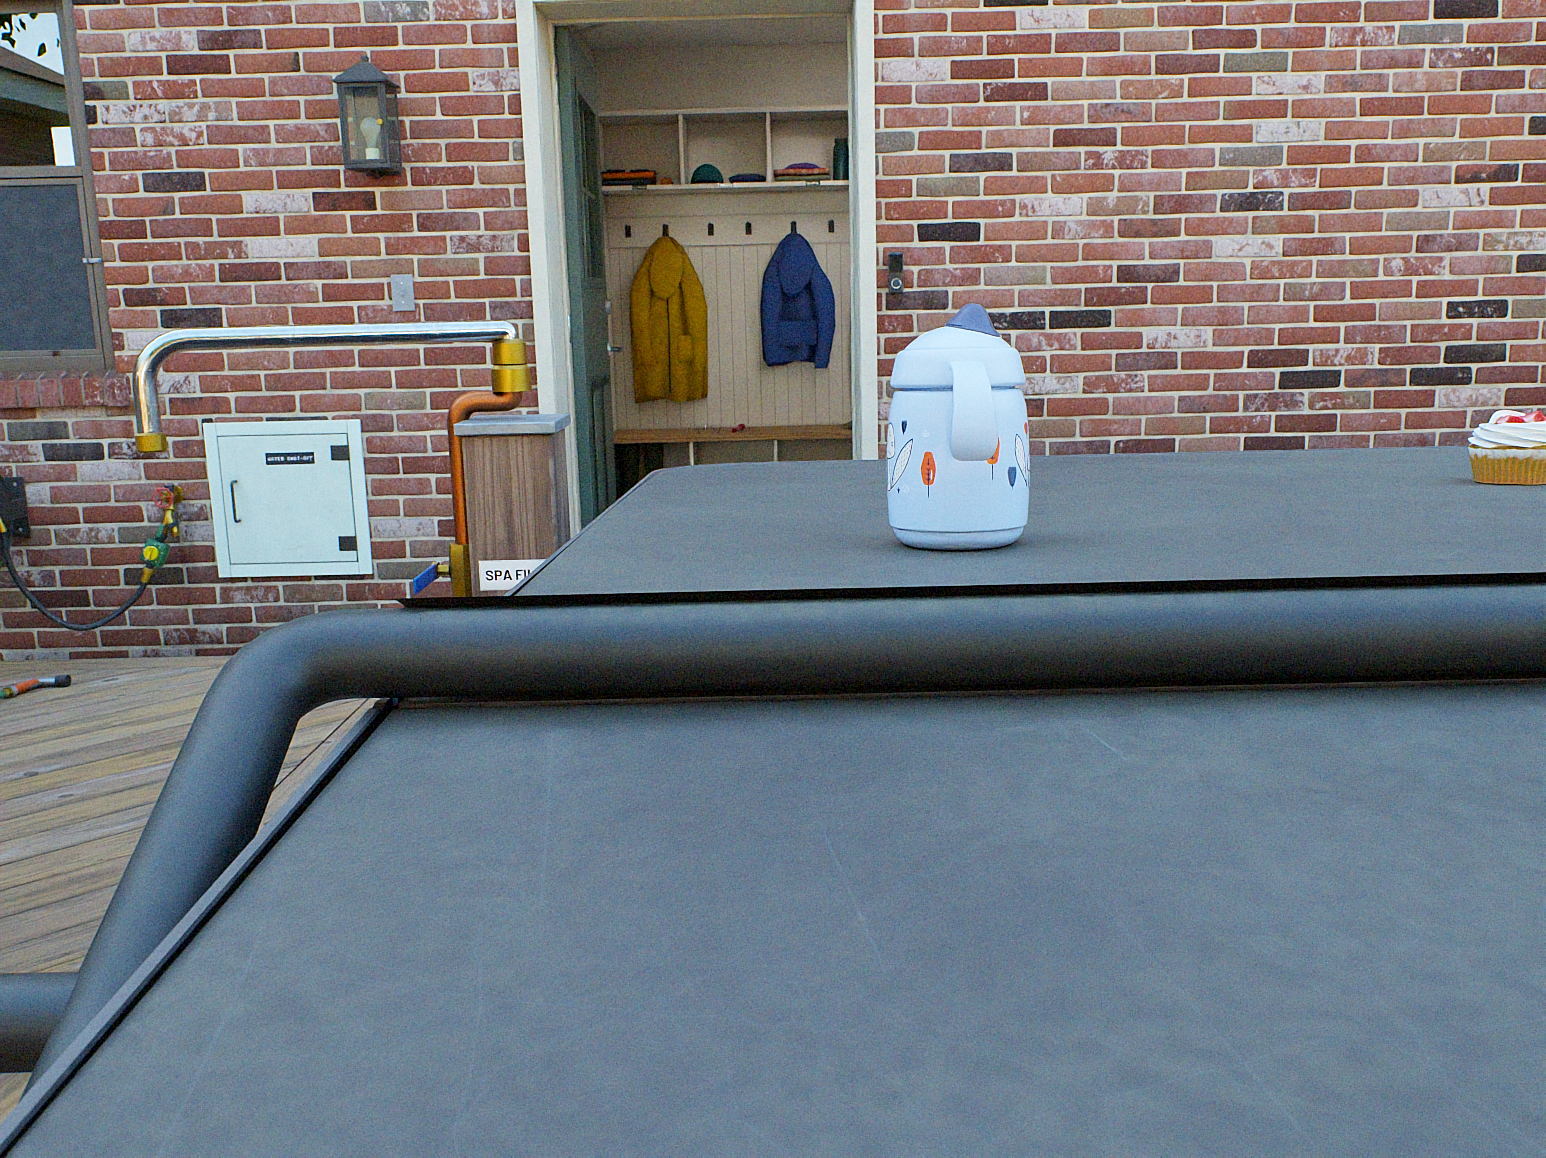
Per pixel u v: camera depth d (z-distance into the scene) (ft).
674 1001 0.878
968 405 2.334
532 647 1.425
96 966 1.114
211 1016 0.872
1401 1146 0.720
